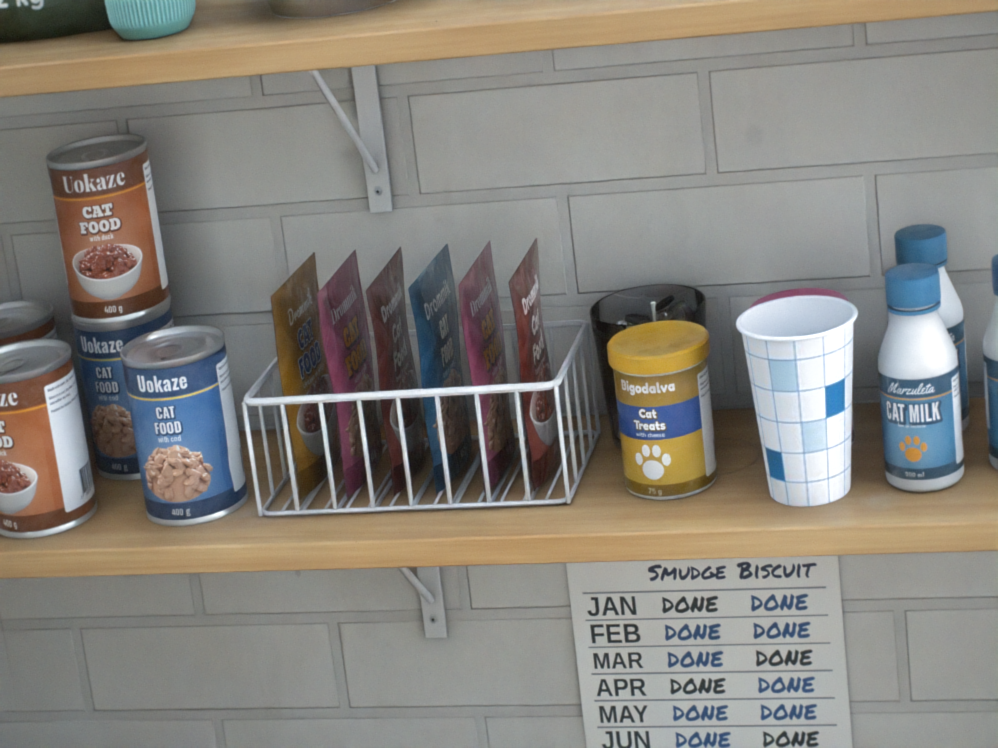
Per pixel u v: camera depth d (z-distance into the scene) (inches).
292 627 73.37
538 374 63.89
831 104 64.43
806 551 59.58
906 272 59.56
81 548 64.71
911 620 68.41
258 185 69.17
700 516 60.91
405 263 68.81
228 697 74.69
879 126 64.30
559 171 66.85
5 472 65.45
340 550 62.72
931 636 68.41
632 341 62.34
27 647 75.91
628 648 70.73
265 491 66.71
